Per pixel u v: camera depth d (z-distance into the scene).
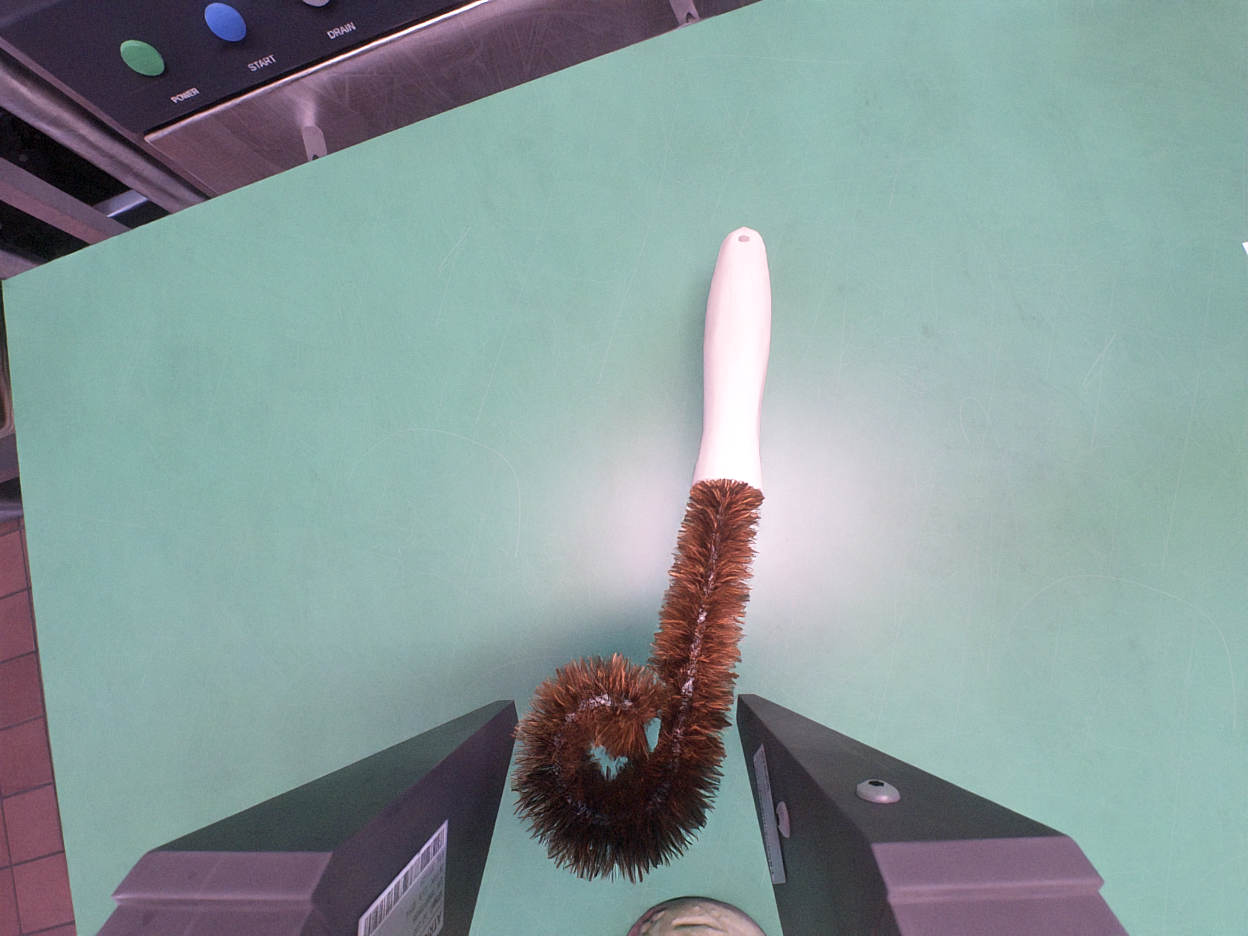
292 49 0.381
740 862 0.233
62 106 0.403
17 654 1.174
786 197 0.270
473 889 0.108
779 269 0.266
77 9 0.317
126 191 0.877
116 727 0.271
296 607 0.269
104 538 0.285
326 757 0.257
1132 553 0.232
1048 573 0.235
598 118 0.287
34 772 1.133
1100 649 0.229
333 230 0.295
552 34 0.433
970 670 0.233
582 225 0.280
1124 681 0.226
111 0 0.318
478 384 0.274
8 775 1.139
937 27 0.274
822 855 0.076
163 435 0.290
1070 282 0.250
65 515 0.290
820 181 0.269
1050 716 0.227
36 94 0.386
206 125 0.414
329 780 0.085
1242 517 0.229
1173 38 0.260
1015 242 0.255
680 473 0.258
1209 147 0.251
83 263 0.311
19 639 1.178
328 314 0.289
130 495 0.287
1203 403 0.237
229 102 0.404
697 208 0.274
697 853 0.235
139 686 0.272
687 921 0.217
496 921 0.240
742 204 0.272
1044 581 0.235
